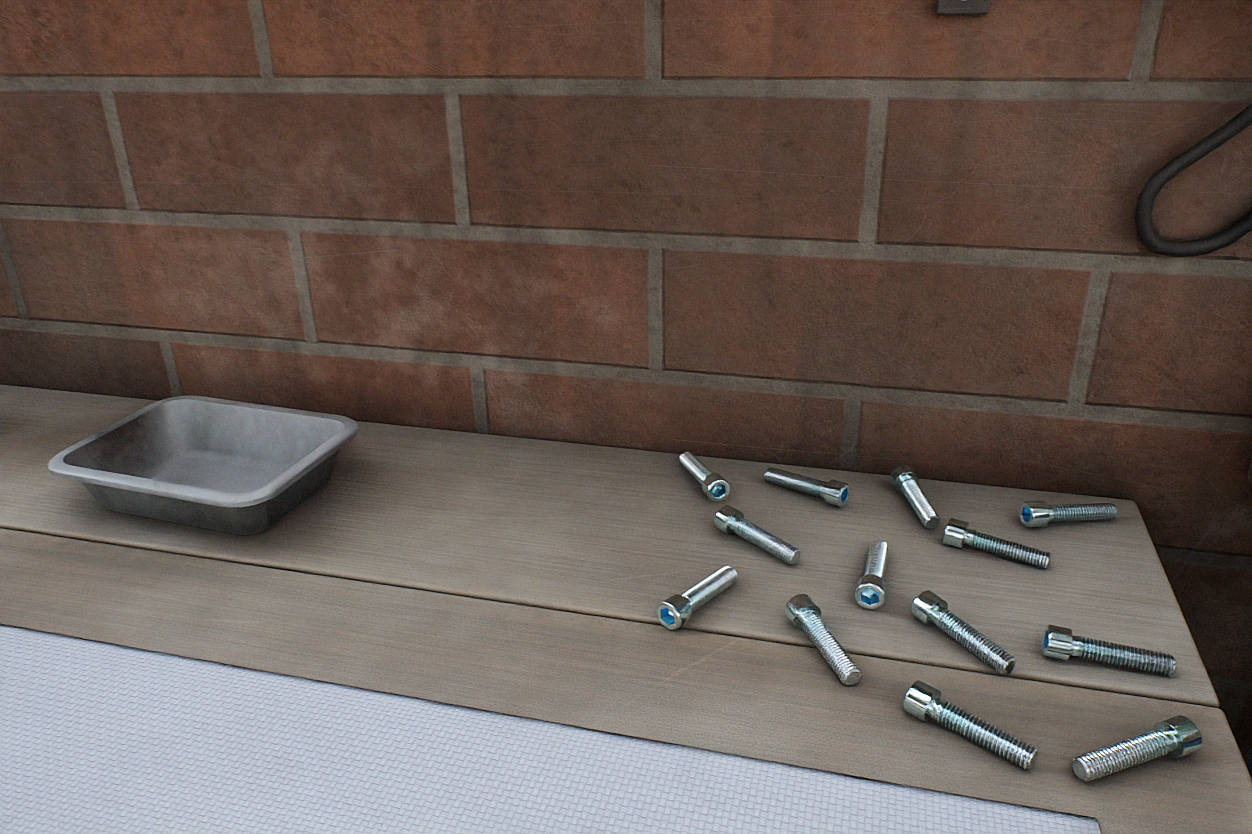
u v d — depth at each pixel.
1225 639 0.570
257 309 0.655
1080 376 0.529
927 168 0.506
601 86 0.532
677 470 0.589
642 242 0.563
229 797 0.358
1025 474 0.560
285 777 0.366
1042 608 0.456
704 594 0.457
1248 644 0.567
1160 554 0.559
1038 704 0.397
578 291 0.587
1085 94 0.472
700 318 0.573
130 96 0.613
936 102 0.491
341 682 0.419
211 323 0.670
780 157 0.523
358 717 0.396
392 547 0.517
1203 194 0.477
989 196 0.503
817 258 0.540
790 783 0.359
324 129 0.587
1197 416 0.521
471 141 0.565
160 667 0.428
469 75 0.549
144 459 0.594
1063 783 0.358
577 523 0.535
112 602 0.476
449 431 0.647
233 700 0.407
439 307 0.617
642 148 0.541
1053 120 0.481
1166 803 0.349
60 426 0.668
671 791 0.356
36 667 0.429
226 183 0.621
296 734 0.387
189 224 0.641
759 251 0.547
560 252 0.579
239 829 0.344
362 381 0.657
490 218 0.582
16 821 0.350
